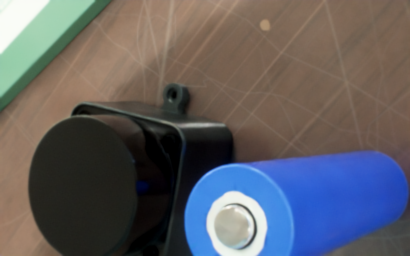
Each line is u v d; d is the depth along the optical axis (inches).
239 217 3.63
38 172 6.13
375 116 5.81
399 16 5.70
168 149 6.06
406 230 5.66
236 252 3.71
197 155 6.07
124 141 5.62
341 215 4.17
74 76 7.75
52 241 6.03
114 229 5.64
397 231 5.70
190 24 6.87
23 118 8.21
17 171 8.26
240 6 6.54
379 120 5.79
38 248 8.06
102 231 5.71
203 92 6.78
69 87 7.79
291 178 3.80
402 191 5.47
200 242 3.84
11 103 8.33
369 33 5.84
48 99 7.97
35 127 8.09
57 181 6.00
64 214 5.95
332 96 6.02
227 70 6.62
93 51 7.59
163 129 6.03
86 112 6.57
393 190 5.24
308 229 3.70
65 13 7.48
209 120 6.58
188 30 6.88
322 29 6.08
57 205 6.00
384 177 5.15
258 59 6.44
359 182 4.63
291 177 3.81
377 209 4.86
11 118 8.32
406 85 5.66
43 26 7.67
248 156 6.49
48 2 7.63
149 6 7.15
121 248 5.70
